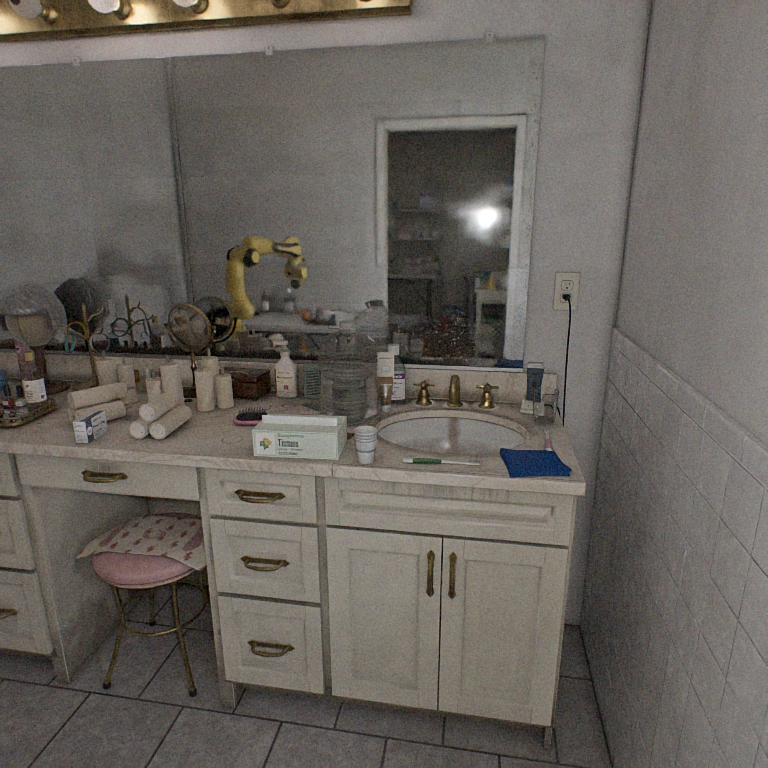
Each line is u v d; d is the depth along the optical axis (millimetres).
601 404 1767
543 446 1442
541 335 1741
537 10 1507
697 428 1015
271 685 1586
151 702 1685
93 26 1689
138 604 2117
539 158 1605
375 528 1387
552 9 1501
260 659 1568
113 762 1495
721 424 916
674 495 1115
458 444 1728
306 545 1436
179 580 1929
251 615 1539
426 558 1385
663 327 1256
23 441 1490
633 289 1516
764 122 837
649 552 1254
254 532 1453
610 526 1613
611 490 1621
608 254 1643
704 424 984
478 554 1357
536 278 1697
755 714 770
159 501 2151
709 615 930
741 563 829
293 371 1824
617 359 1619
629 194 1599
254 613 1528
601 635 1664
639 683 1285
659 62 1372
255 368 1921
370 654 1497
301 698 1694
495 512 1320
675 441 1123
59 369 2060
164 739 1564
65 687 1741
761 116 847
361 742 1550
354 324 1588
